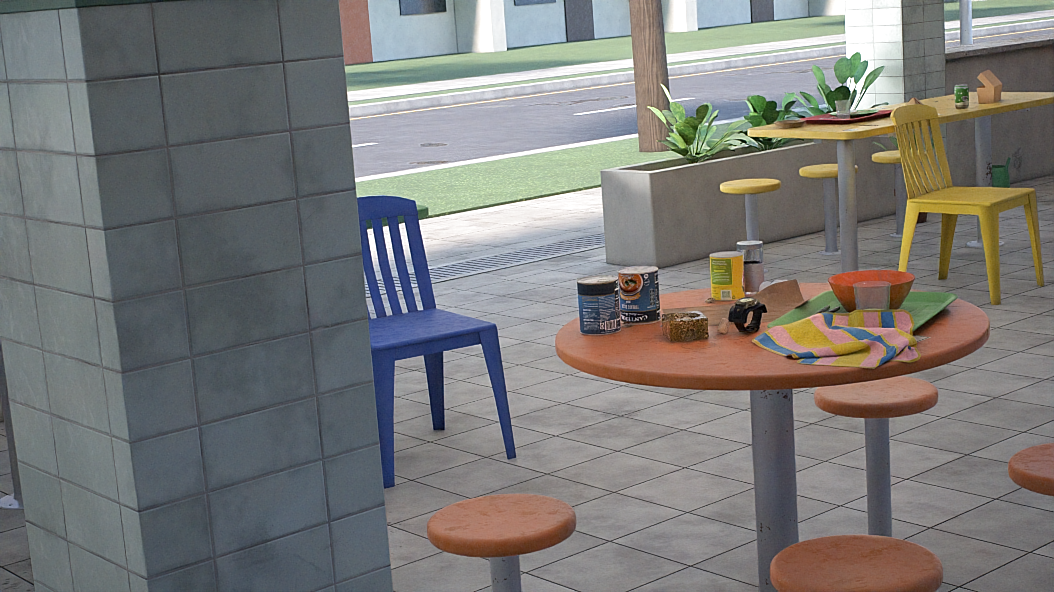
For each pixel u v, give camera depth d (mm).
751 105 9063
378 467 2546
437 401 5598
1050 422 5187
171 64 2248
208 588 2368
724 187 7982
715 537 4357
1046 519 4311
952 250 8314
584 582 4100
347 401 2495
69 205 2277
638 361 3173
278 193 2380
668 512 4587
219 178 2314
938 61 9732
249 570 2410
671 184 8391
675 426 5453
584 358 3232
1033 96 8208
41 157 2320
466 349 6846
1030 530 4238
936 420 5301
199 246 2304
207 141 2296
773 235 8945
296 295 2417
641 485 4848
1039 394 5520
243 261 2353
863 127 7294
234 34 2307
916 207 7161
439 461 5246
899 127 7229
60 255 2330
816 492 4667
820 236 9032
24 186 2383
